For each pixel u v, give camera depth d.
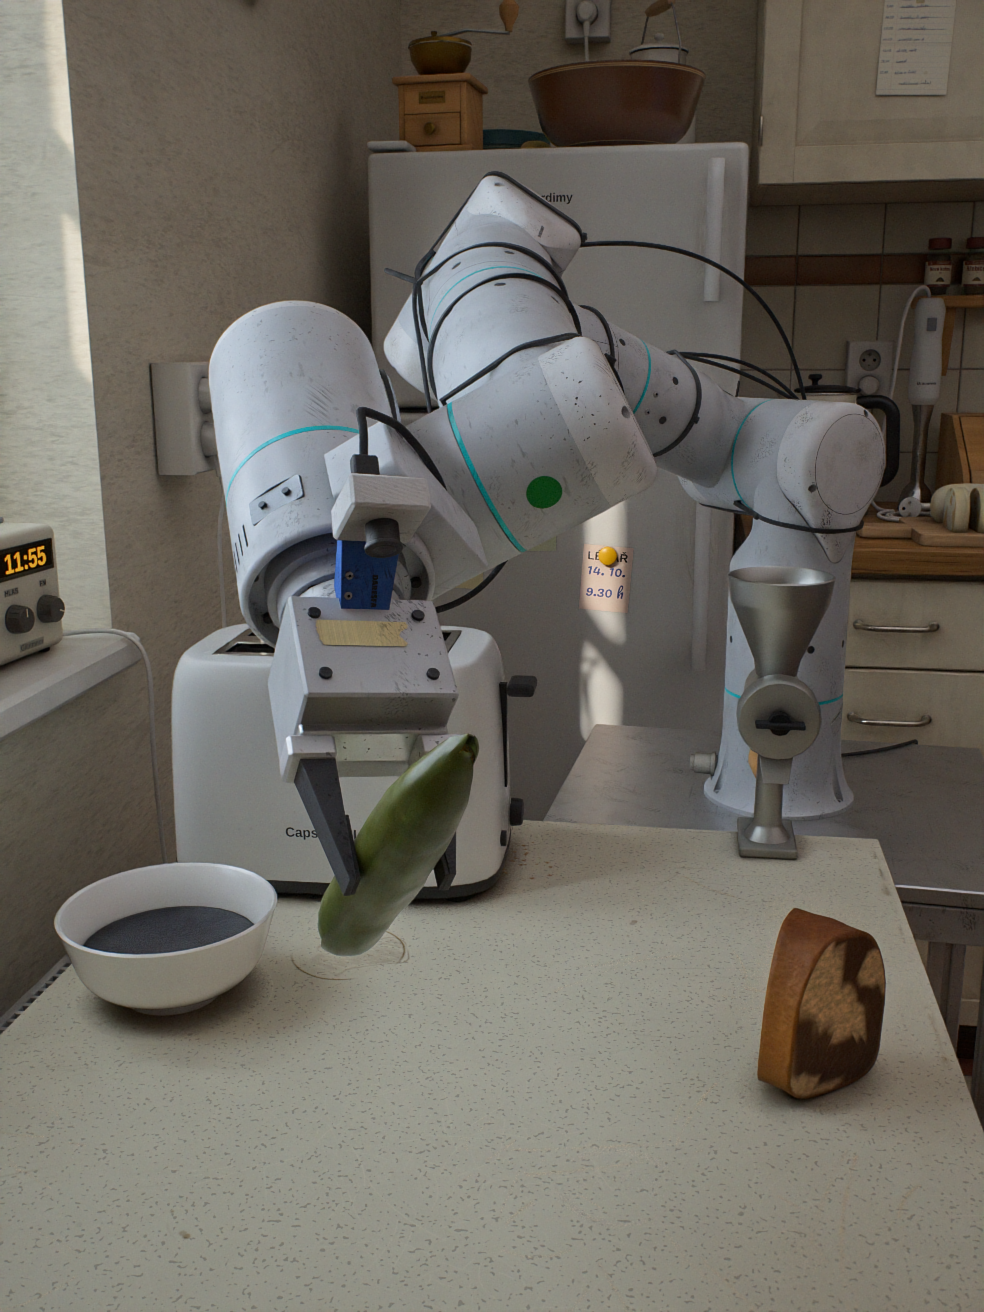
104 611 1.249
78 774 1.193
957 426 2.178
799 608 0.986
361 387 0.670
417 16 2.331
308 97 1.808
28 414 1.212
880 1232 0.615
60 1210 0.634
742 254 1.760
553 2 2.288
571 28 2.253
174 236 1.368
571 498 0.717
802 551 1.246
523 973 0.871
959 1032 2.104
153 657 1.353
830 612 1.271
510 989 0.850
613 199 1.767
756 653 1.024
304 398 0.645
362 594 0.577
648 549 1.878
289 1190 0.649
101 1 1.186
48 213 1.162
